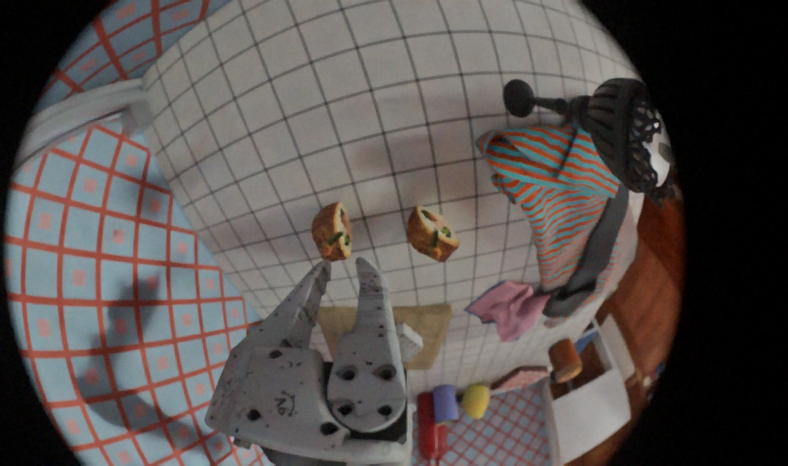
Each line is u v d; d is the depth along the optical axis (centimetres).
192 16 9.0
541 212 16.6
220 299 26.5
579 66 8.3
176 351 18.3
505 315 25.1
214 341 23.8
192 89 14.7
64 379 5.6
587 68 7.9
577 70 8.6
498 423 43.7
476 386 42.8
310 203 21.0
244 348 7.7
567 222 17.7
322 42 12.5
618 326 103.9
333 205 19.1
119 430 8.4
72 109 6.6
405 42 11.9
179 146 18.2
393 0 9.7
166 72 13.2
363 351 6.1
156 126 16.7
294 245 24.3
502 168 14.6
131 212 16.0
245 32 11.8
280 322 9.2
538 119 13.1
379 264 24.6
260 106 15.8
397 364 5.5
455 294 26.2
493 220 19.7
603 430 54.9
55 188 7.5
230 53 12.9
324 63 13.5
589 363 144.2
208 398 19.9
